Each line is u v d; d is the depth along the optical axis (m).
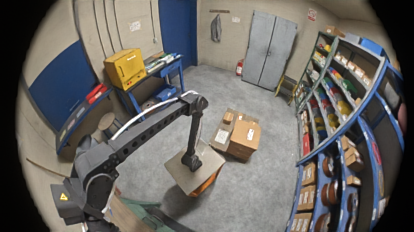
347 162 0.477
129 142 0.182
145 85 1.939
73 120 0.641
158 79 2.204
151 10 1.154
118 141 0.172
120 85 1.028
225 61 3.136
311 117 1.480
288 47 1.713
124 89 1.039
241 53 2.740
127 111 1.740
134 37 1.236
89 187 0.076
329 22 0.884
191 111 0.386
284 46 1.747
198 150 0.807
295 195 1.063
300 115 2.028
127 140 0.181
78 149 0.806
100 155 0.120
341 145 0.632
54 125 0.419
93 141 0.945
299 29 1.525
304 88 1.985
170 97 2.087
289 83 2.620
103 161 0.115
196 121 0.538
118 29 0.898
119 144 0.167
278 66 2.129
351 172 0.418
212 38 2.647
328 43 1.262
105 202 0.101
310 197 0.810
